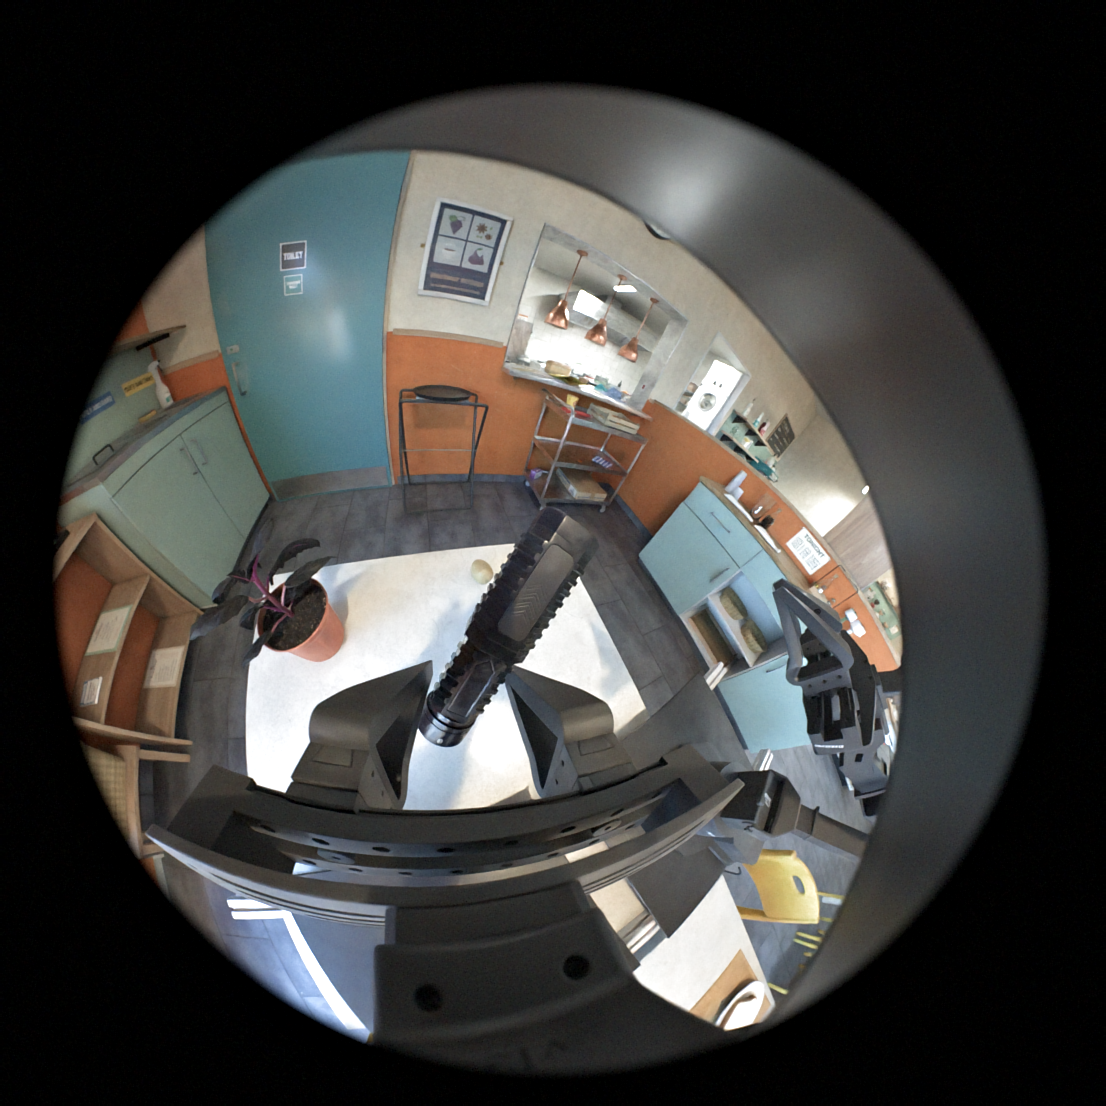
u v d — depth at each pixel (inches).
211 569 20.02
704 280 31.47
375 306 22.61
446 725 3.96
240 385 16.90
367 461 50.52
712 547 50.16
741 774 9.43
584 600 20.34
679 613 61.47
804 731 29.99
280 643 7.41
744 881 21.03
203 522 17.52
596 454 76.19
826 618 4.77
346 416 38.33
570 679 15.63
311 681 9.47
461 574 17.83
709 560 51.41
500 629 3.85
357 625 12.62
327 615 9.46
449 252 19.62
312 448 38.90
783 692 35.70
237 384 15.74
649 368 62.95
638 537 86.66
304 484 44.24
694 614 64.26
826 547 35.05
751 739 41.46
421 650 13.44
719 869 7.44
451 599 16.29
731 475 54.42
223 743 13.17
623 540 81.61
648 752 12.46
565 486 78.93
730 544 45.87
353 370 31.08
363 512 52.06
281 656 9.22
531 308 113.35
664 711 14.61
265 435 28.55
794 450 123.85
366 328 25.41
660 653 56.62
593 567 67.56
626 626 58.39
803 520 39.20
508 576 3.92
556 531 3.81
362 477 53.26
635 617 61.28
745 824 6.40
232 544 26.13
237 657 21.74
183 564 13.27
